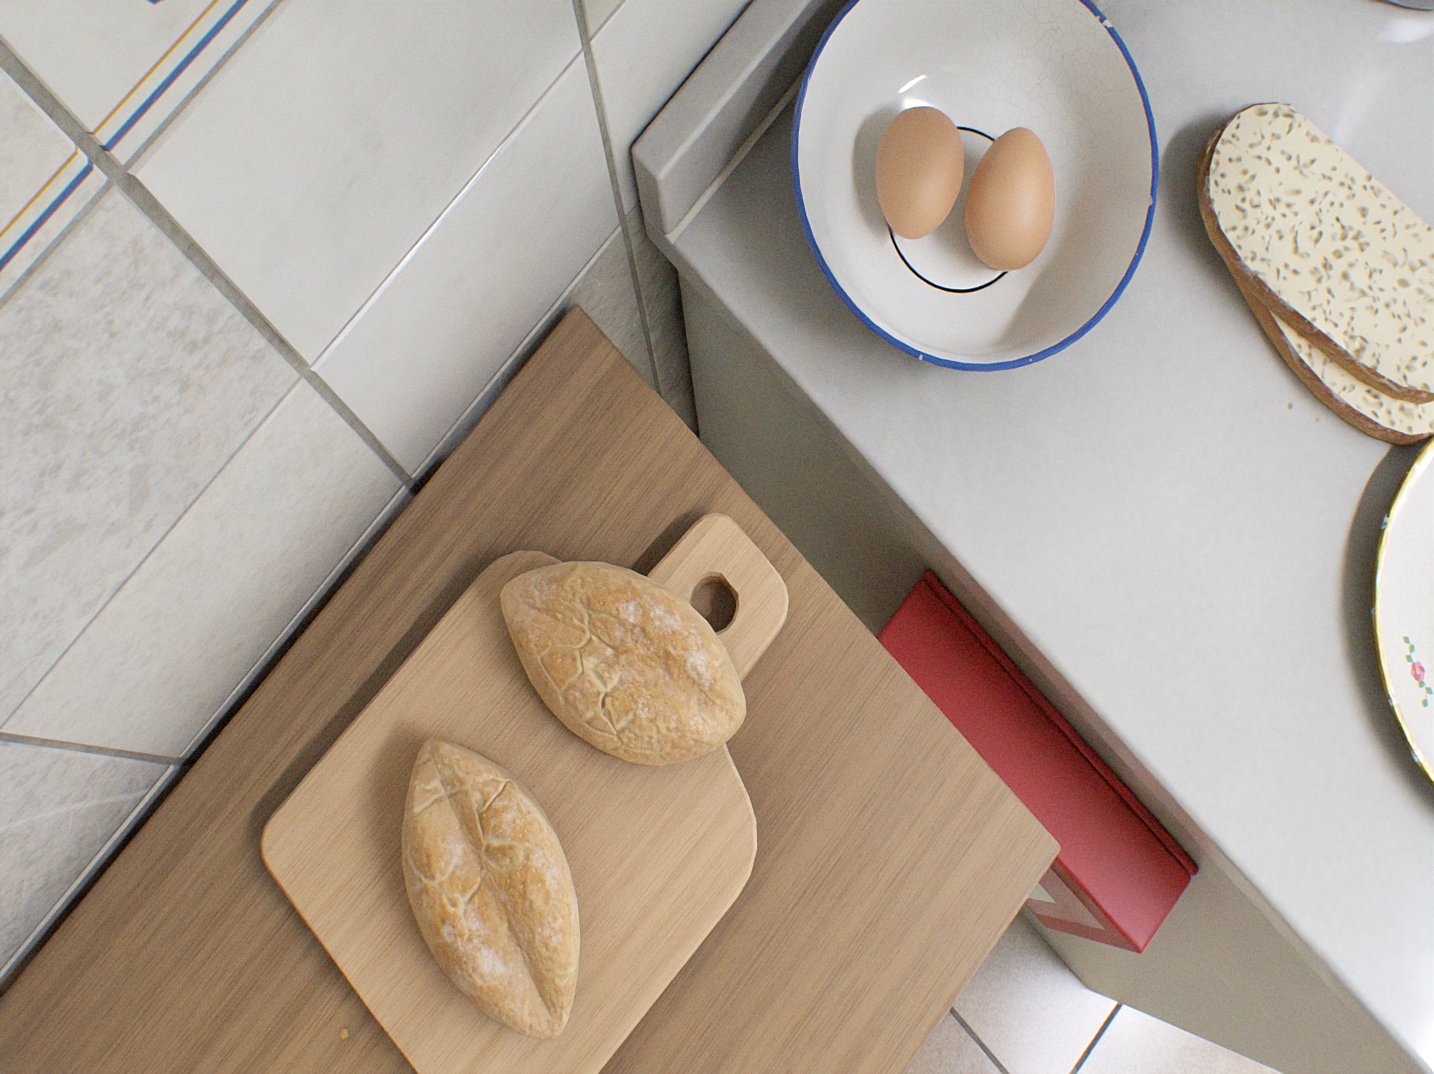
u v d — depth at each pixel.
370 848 0.598
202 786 0.619
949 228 0.663
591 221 0.635
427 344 0.568
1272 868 0.620
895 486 0.650
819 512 0.891
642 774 0.605
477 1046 0.584
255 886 0.611
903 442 0.653
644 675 0.576
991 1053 1.465
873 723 0.629
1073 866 0.727
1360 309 0.639
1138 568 0.644
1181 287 0.669
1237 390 0.660
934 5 0.647
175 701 0.579
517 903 0.550
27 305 0.352
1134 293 0.668
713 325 0.772
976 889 0.616
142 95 0.340
